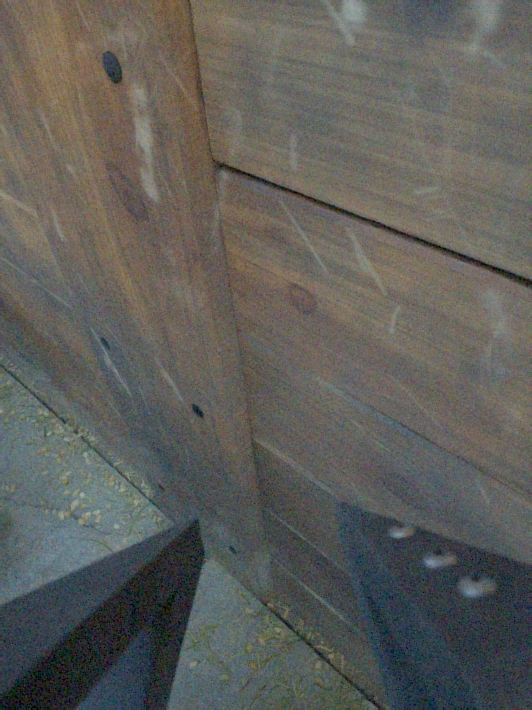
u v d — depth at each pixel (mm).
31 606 76
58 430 1033
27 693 57
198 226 336
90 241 452
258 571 708
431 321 271
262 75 254
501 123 193
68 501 928
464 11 181
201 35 265
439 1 184
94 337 597
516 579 65
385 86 215
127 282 449
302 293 330
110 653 76
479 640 53
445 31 188
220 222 348
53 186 438
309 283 320
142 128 308
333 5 211
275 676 723
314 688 710
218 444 525
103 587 81
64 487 948
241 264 357
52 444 1016
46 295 704
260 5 233
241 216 327
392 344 301
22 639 66
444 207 229
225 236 350
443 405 301
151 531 880
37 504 928
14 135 433
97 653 72
